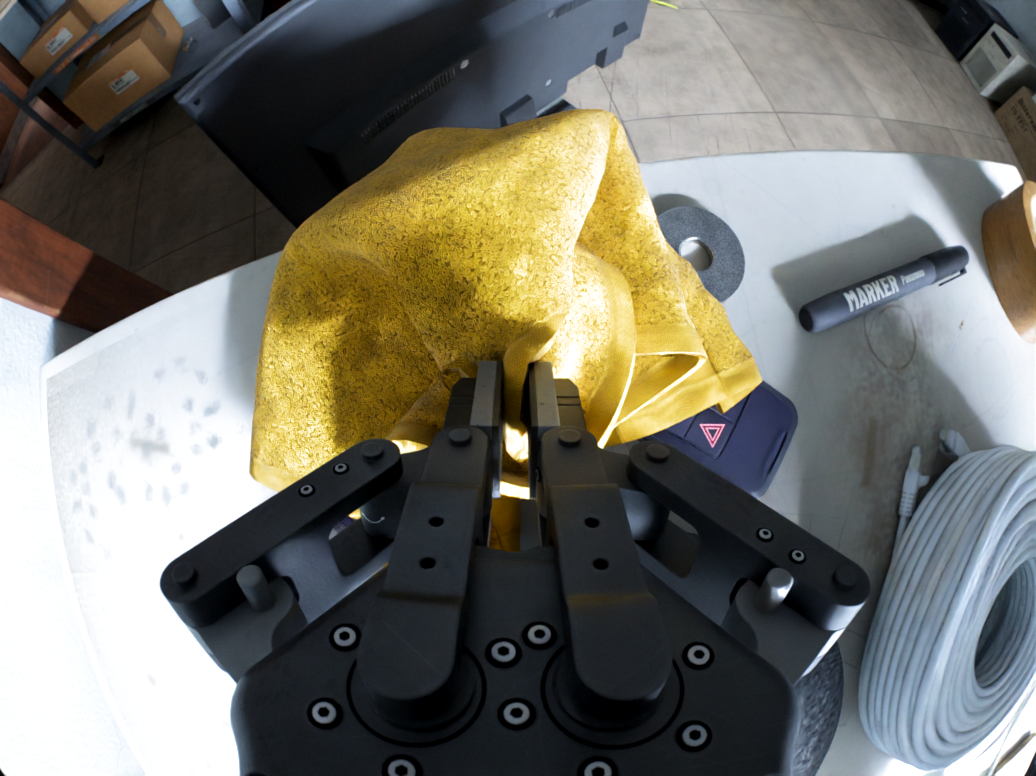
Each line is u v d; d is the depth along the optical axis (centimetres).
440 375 15.8
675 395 16.3
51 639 14.8
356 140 64.0
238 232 100.4
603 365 15.7
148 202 103.2
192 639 17.0
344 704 5.1
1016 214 15.8
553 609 6.8
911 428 18.1
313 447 15.6
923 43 114.6
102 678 16.3
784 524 8.1
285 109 51.3
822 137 103.4
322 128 59.6
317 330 15.8
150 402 18.6
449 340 14.5
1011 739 13.6
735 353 16.5
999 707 10.3
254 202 101.7
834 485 17.8
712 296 17.3
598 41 85.6
